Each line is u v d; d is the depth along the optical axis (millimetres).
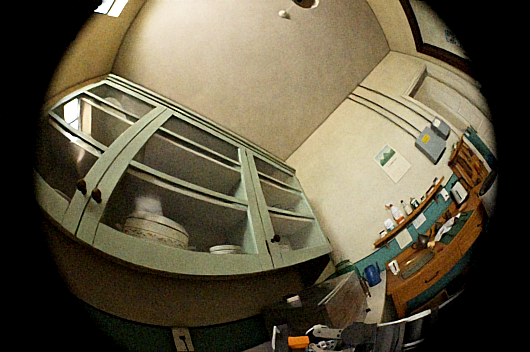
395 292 301
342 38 1059
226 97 1501
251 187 646
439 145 500
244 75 1356
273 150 2288
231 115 1692
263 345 235
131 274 217
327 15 795
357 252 1019
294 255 487
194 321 237
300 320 250
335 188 1557
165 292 271
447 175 415
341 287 340
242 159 782
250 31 958
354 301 298
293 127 2054
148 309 157
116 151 239
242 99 1574
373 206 1092
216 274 256
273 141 2159
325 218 1508
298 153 2317
